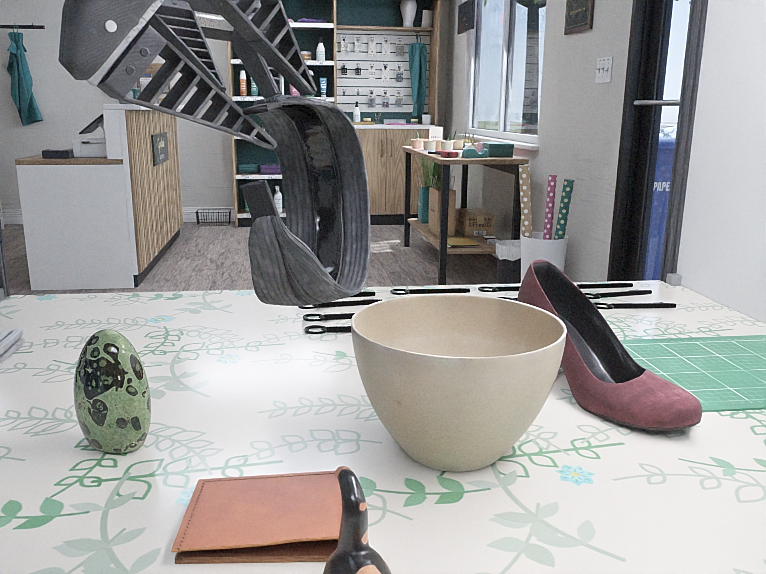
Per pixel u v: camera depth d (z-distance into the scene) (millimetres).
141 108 3874
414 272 4553
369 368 553
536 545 487
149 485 560
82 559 468
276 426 665
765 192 988
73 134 6139
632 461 604
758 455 616
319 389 753
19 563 463
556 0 3808
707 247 1131
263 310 1043
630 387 670
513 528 507
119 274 4080
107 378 583
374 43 6216
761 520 518
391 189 6275
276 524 479
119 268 4071
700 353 866
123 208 3988
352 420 679
